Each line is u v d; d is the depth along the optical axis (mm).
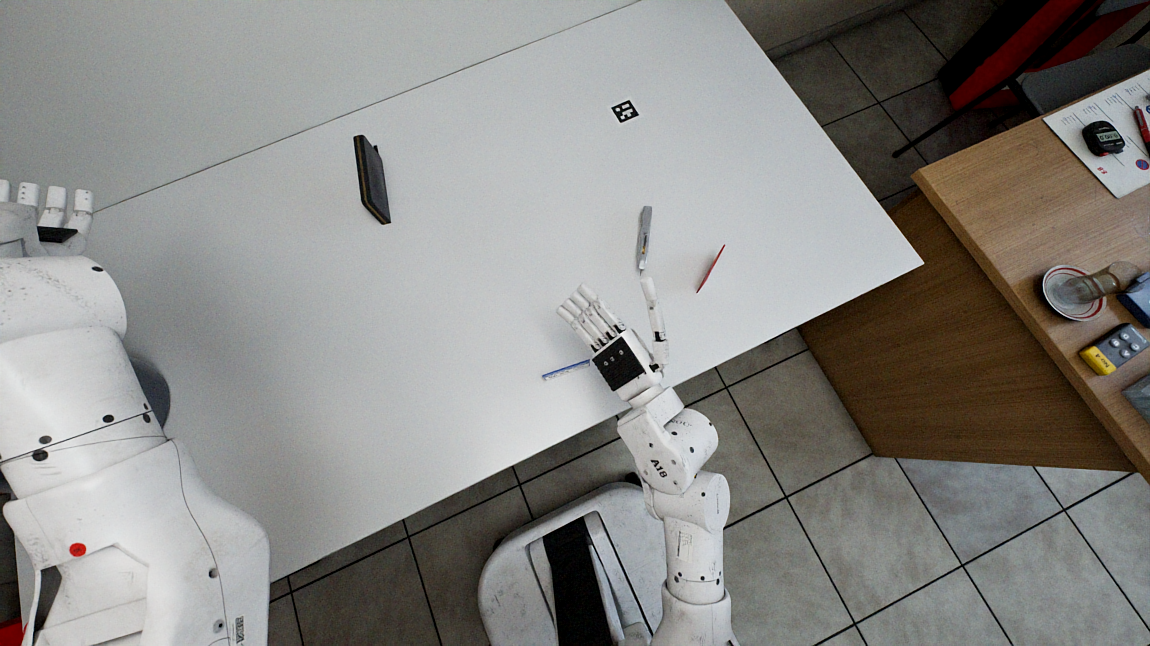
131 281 876
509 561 1015
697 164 919
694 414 578
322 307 850
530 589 998
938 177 850
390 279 863
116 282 876
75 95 728
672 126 947
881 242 859
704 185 905
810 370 1498
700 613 531
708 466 1420
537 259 867
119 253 894
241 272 875
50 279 288
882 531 1354
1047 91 1247
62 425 277
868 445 1424
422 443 774
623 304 837
